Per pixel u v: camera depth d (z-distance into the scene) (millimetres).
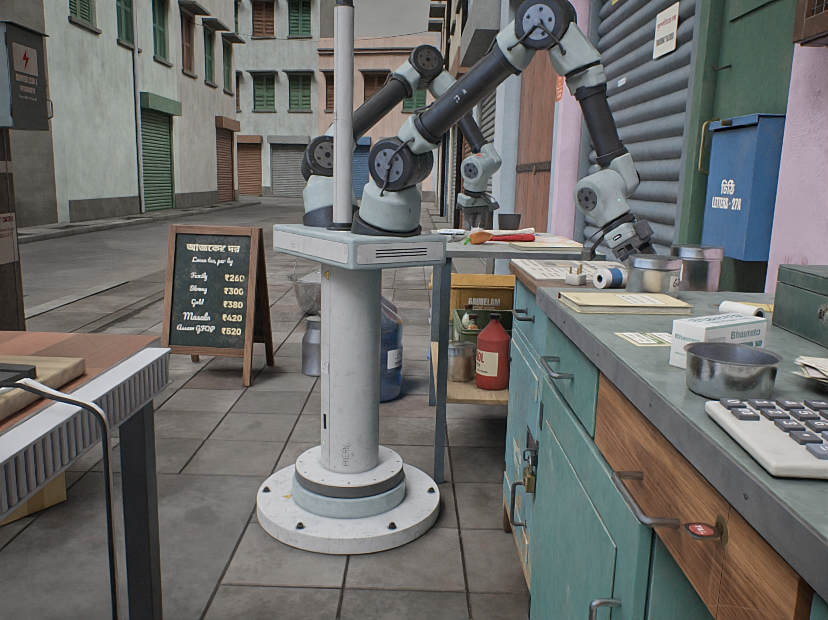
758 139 1556
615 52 2988
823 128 1228
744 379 602
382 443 2531
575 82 1425
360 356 1875
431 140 1615
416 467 2330
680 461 618
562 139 3435
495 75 1489
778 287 952
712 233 1773
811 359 676
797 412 533
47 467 559
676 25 2287
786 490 439
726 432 540
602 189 1380
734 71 1856
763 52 1704
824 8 1176
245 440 2531
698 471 581
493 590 1645
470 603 1597
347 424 1903
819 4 1175
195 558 1744
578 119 3416
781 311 941
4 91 2800
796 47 1323
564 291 1126
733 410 541
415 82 2116
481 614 1552
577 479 975
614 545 798
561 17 1367
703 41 1968
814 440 478
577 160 3453
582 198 1419
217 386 3157
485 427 2721
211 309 3199
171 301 3212
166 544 1806
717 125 1740
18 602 1549
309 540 1781
